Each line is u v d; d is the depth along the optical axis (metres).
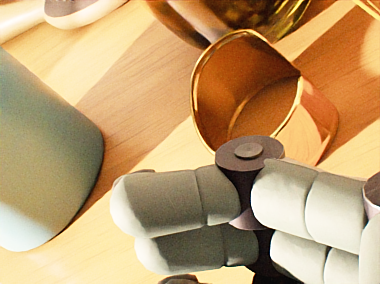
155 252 0.168
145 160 0.394
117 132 0.423
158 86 0.422
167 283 0.177
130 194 0.156
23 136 0.378
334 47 0.348
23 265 0.413
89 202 0.405
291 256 0.164
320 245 0.160
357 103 0.321
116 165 0.407
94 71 0.475
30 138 0.380
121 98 0.439
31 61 0.539
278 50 0.372
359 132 0.312
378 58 0.327
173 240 0.168
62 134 0.396
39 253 0.410
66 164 0.395
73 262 0.387
